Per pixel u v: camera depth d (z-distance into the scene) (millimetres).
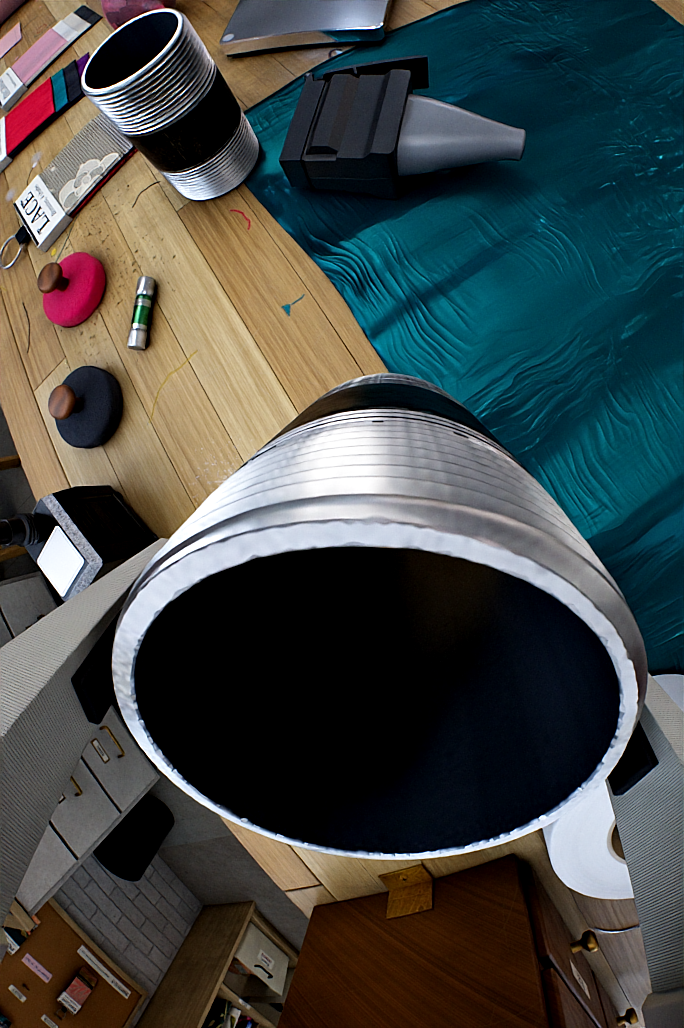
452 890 239
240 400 254
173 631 58
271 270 243
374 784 73
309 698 90
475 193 211
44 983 732
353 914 257
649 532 211
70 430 264
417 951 199
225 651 78
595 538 218
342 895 278
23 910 630
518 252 211
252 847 289
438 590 124
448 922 213
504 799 58
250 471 50
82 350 277
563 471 219
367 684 98
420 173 202
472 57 196
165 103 154
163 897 1368
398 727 85
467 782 66
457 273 220
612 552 217
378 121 177
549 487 222
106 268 267
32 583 1274
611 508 215
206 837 1424
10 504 1462
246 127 209
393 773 74
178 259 255
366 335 235
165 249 256
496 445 61
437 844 58
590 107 185
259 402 252
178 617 59
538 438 221
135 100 145
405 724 85
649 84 170
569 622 57
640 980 228
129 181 258
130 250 262
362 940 228
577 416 214
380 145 179
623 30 164
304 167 204
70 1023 683
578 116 188
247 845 290
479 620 99
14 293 290
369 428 52
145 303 251
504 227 211
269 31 204
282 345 246
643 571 213
